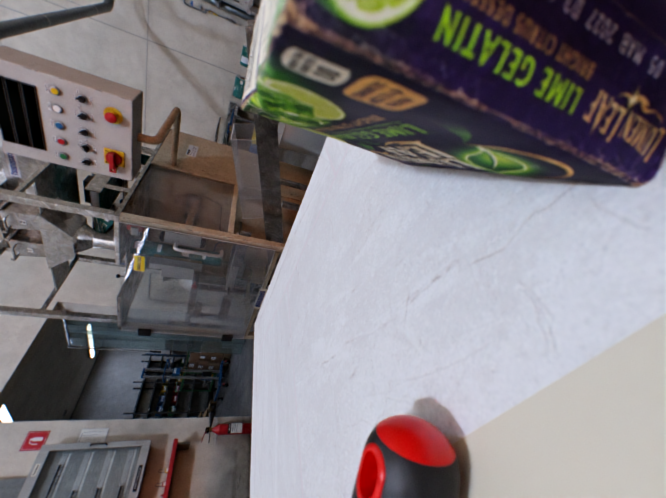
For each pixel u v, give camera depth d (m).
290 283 0.283
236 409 4.706
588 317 0.064
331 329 0.181
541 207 0.077
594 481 0.058
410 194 0.131
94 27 4.506
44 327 3.593
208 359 6.457
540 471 0.066
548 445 0.066
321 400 0.176
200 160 2.058
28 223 1.616
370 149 0.112
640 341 0.055
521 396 0.073
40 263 4.067
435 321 0.104
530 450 0.069
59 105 1.141
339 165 0.220
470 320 0.091
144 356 8.636
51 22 2.812
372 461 0.083
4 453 2.688
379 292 0.140
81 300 3.917
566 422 0.064
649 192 0.058
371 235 0.157
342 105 0.055
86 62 4.754
